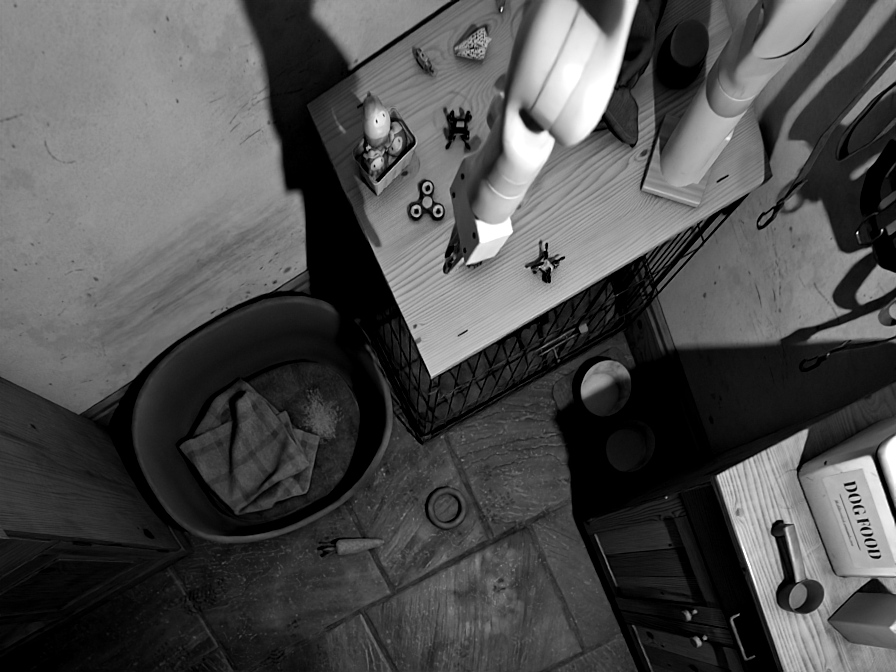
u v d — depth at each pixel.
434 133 0.908
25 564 1.103
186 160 0.906
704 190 0.926
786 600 0.893
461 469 1.638
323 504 1.651
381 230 0.945
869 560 0.824
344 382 1.518
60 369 1.234
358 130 0.908
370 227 0.944
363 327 1.538
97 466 1.356
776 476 0.871
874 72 0.735
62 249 0.946
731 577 0.998
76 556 1.237
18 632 1.669
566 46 0.405
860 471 0.755
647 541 1.266
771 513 0.885
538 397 1.581
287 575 1.722
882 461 0.713
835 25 0.750
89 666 1.805
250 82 0.838
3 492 0.954
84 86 0.730
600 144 0.911
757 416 1.235
